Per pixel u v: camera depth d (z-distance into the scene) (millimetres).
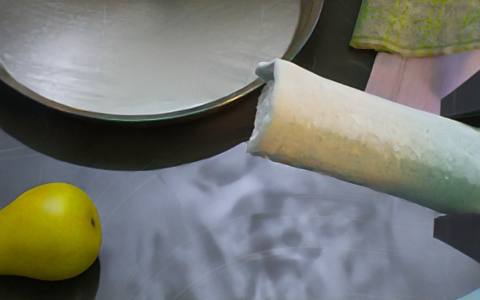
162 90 762
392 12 800
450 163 389
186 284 671
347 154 381
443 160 388
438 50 767
